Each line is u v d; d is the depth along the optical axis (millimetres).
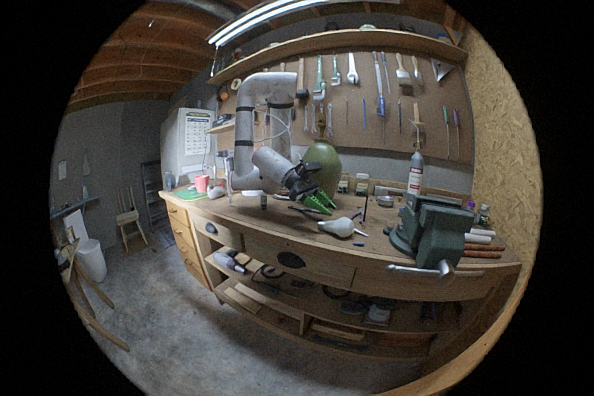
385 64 581
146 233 1850
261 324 770
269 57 846
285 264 461
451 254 155
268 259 531
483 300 166
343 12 557
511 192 167
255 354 626
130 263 1091
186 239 914
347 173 829
